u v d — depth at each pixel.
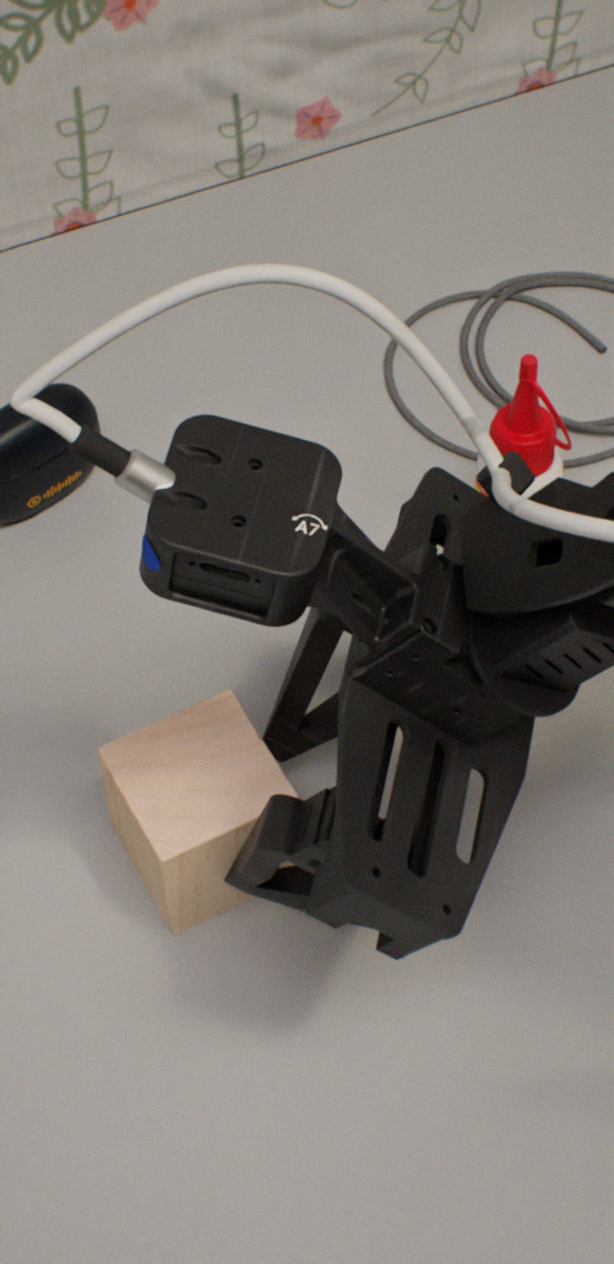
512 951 0.659
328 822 0.563
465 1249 0.599
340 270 0.861
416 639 0.537
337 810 0.540
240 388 0.820
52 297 0.856
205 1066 0.637
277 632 0.743
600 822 0.688
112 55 0.821
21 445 0.743
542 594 0.509
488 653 0.545
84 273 0.864
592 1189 0.609
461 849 0.683
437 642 0.537
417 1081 0.632
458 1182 0.612
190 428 0.533
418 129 0.917
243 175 0.899
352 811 0.541
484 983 0.652
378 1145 0.620
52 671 0.735
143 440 0.804
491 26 0.893
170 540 0.511
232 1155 0.619
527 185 0.891
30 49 0.803
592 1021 0.643
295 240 0.873
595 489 0.499
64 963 0.661
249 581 0.520
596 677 0.726
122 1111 0.629
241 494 0.523
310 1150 0.619
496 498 0.497
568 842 0.684
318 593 0.530
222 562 0.512
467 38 0.893
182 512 0.517
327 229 0.877
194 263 0.866
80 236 0.879
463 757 0.572
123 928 0.669
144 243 0.875
